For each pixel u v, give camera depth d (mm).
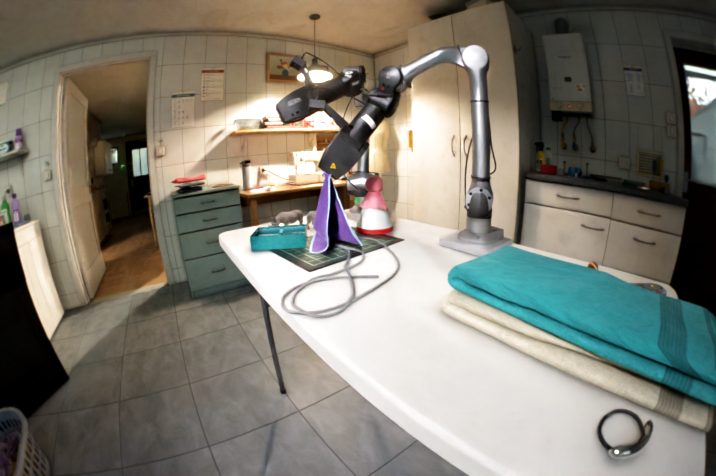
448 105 1797
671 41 619
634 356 157
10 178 915
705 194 770
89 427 594
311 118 2536
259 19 1813
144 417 779
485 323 320
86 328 1282
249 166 2159
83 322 1340
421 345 316
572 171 1446
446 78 1743
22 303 586
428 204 2152
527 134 1544
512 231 1618
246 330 1549
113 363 1046
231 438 798
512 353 276
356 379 282
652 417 113
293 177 2311
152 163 1832
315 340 348
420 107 1998
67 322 1279
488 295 329
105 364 1017
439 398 230
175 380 1053
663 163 986
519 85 1387
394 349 312
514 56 1311
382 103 663
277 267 577
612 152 1318
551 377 223
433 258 601
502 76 1409
